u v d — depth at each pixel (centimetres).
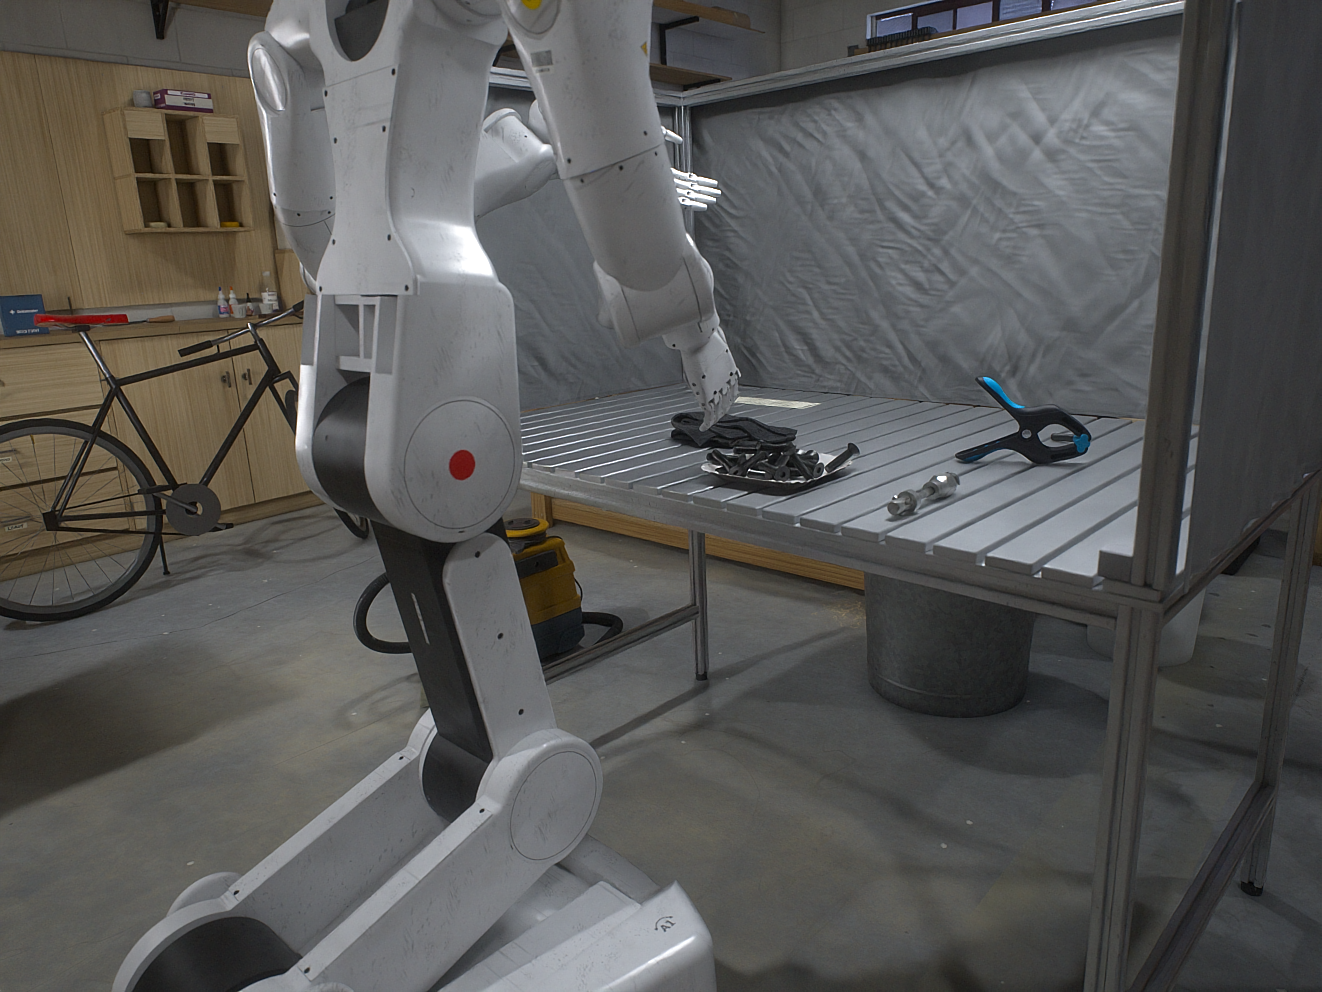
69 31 375.3
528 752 101.3
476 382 88.2
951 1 643.4
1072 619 89.3
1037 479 121.5
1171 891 158.5
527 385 194.1
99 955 154.1
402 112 82.5
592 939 100.4
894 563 103.2
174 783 205.2
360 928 88.9
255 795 199.2
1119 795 90.5
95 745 223.3
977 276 172.8
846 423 165.5
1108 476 121.5
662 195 76.3
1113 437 144.9
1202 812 179.7
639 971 95.9
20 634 295.5
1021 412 128.1
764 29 712.0
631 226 76.2
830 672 245.5
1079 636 261.1
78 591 333.9
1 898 169.3
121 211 395.4
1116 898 92.2
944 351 180.2
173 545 385.7
